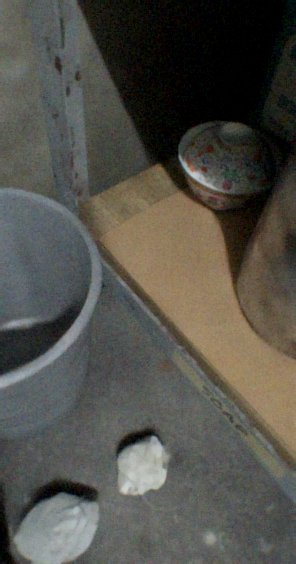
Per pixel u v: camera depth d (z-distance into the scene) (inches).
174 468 18.44
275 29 21.97
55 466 18.09
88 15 14.60
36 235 16.33
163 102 20.28
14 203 15.20
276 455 14.46
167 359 21.20
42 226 15.80
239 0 18.86
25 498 17.34
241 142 17.27
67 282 17.68
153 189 19.92
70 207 17.57
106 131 19.06
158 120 20.97
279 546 17.16
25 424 16.46
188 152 17.77
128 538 16.87
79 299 17.63
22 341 20.95
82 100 15.38
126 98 18.51
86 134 18.44
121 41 16.25
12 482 17.62
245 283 15.67
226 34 19.85
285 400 14.79
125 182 20.02
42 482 17.71
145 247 17.94
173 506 17.63
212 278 17.37
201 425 19.55
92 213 18.79
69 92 14.79
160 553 16.69
